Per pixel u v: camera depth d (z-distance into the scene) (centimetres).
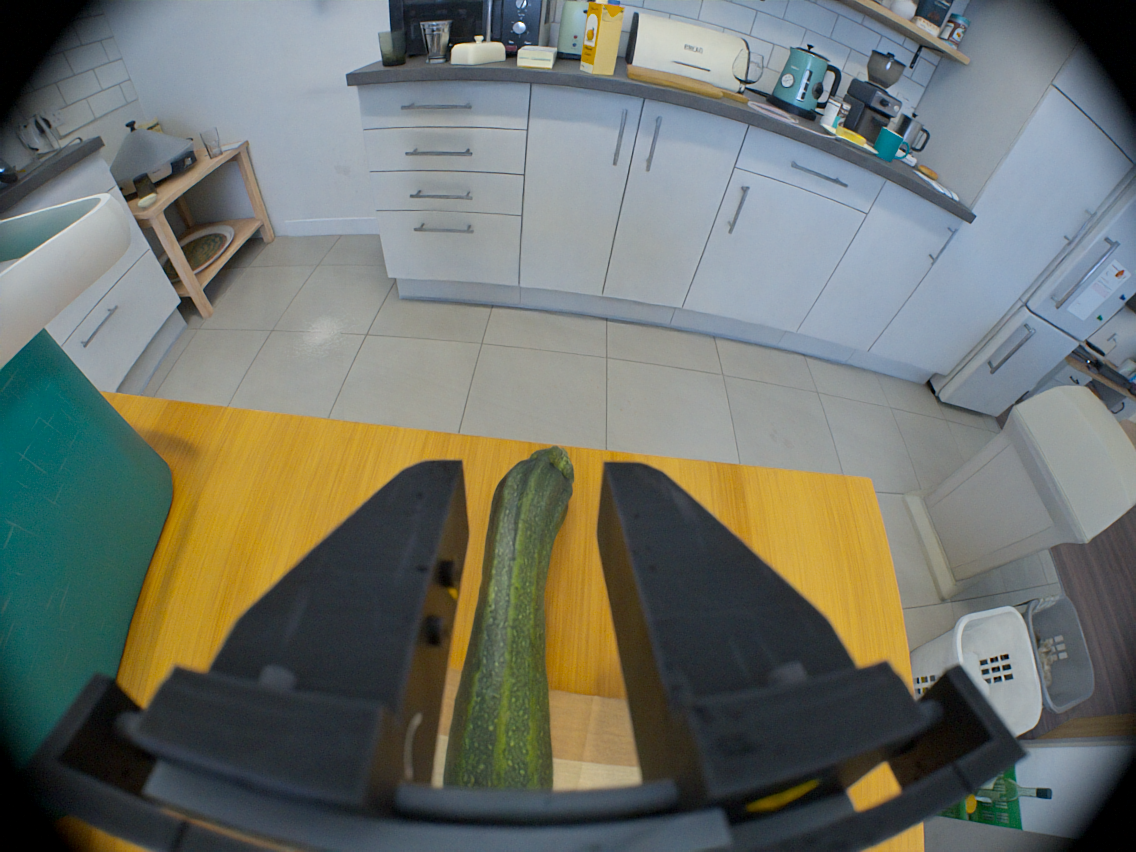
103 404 12.7
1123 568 124.8
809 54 83.6
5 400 7.2
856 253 118.0
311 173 153.8
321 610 6.0
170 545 16.2
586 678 16.4
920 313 132.9
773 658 5.6
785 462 135.8
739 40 93.7
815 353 168.8
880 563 20.7
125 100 95.4
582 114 93.6
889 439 149.4
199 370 128.5
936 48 78.4
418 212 120.3
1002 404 157.8
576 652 17.0
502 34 85.6
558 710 15.2
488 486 20.9
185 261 121.1
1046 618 91.5
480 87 87.1
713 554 7.9
